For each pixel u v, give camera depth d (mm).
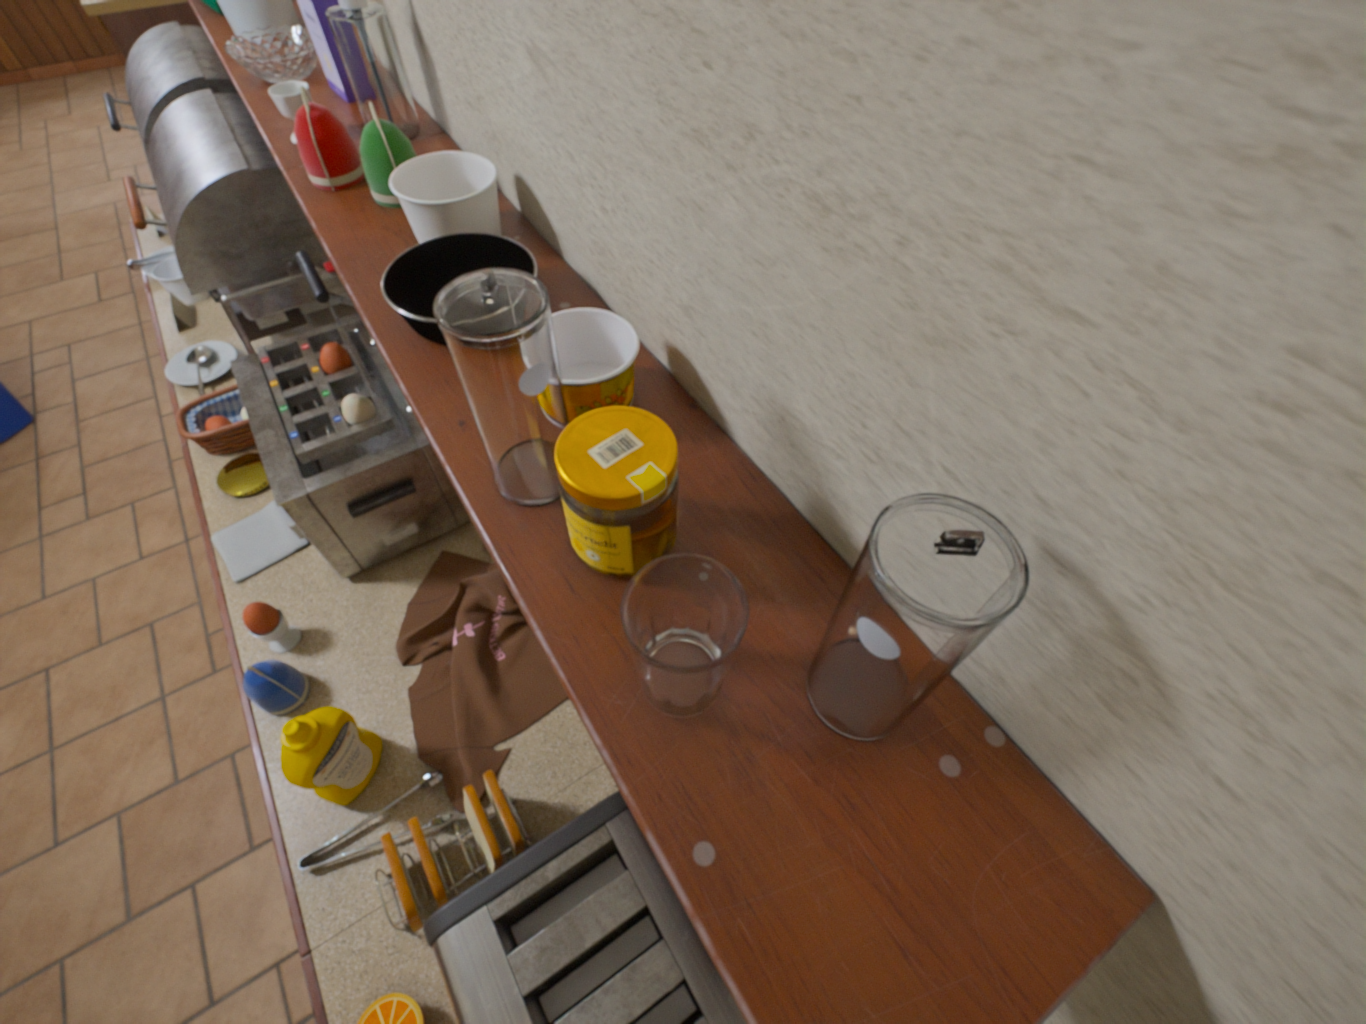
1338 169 172
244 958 1466
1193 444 233
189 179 1060
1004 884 349
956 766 386
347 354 983
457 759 878
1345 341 185
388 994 695
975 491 335
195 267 1100
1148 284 223
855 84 290
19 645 1919
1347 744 233
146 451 2392
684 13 367
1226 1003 341
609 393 524
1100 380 252
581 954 610
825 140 319
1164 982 377
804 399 433
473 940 588
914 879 350
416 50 854
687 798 373
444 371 595
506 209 772
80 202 3466
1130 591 282
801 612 448
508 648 972
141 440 2425
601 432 415
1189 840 314
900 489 387
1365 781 233
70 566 2087
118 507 2235
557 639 433
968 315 292
